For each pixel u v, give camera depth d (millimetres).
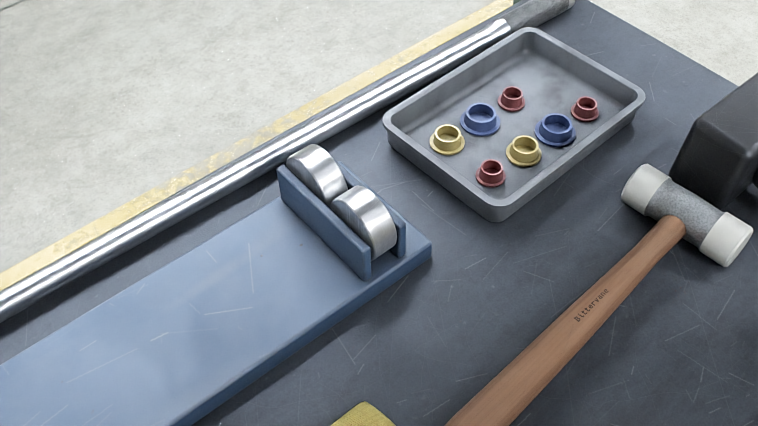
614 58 756
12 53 1107
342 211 550
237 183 636
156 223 604
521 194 601
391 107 716
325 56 1079
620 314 561
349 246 547
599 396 519
